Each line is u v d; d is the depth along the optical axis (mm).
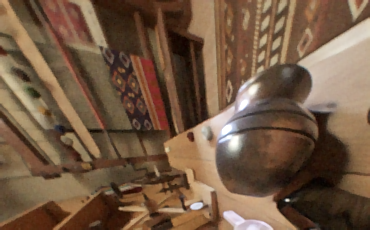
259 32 641
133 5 896
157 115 1288
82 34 883
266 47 638
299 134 99
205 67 1092
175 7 961
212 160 410
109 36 1051
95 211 711
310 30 489
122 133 1377
